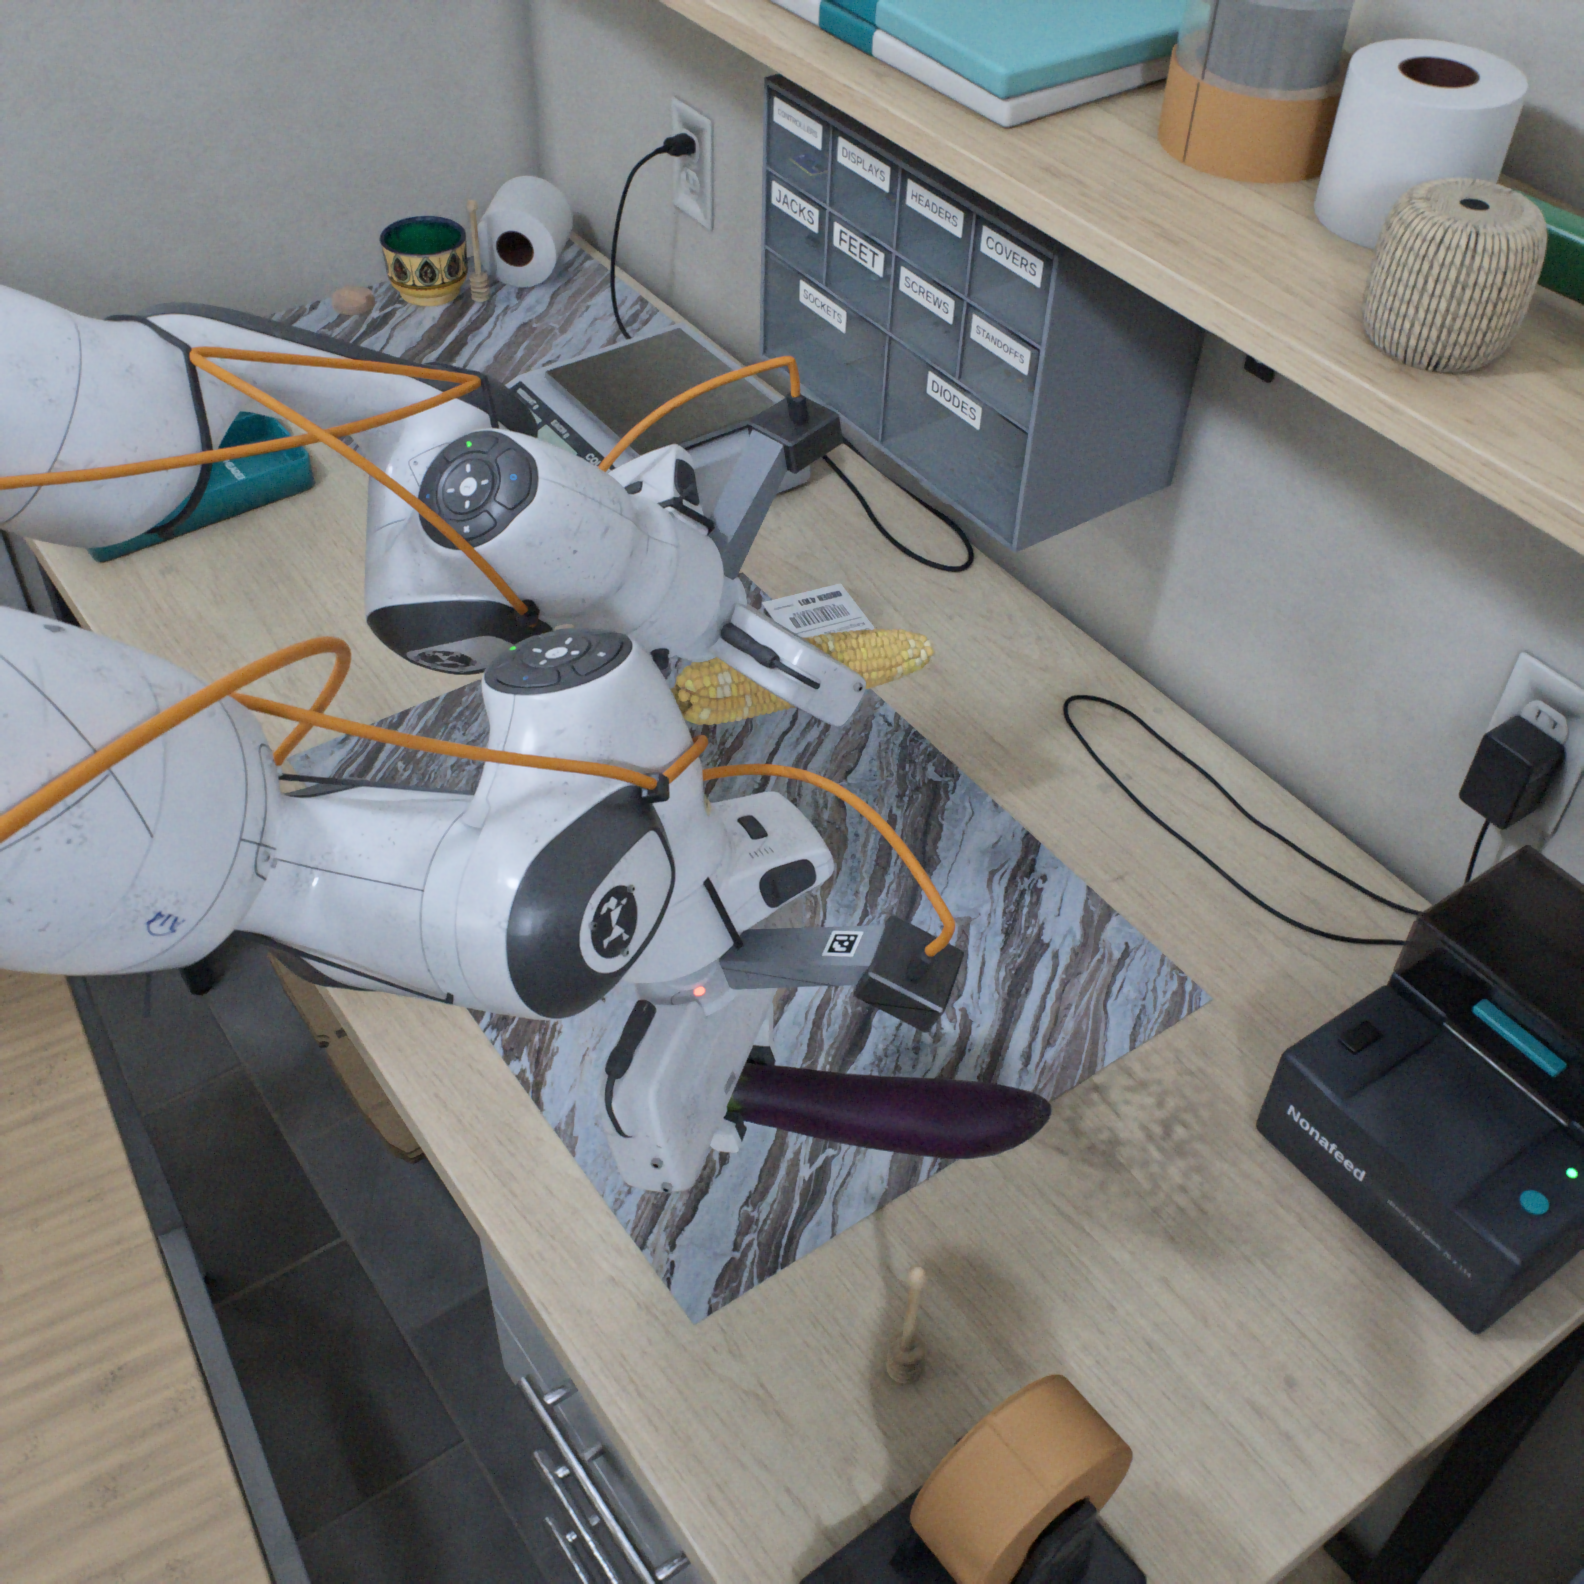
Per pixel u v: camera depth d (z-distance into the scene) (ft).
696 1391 3.195
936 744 4.477
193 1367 3.385
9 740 1.560
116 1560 3.118
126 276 5.839
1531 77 3.129
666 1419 3.155
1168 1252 3.431
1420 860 4.147
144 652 1.814
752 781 4.354
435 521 2.851
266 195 5.961
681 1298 3.326
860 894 4.089
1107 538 4.637
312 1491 5.992
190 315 2.881
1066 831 4.264
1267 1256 3.431
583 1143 3.571
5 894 1.599
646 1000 2.822
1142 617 4.647
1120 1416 3.184
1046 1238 3.446
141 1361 3.391
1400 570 3.841
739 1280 3.357
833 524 5.157
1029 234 3.645
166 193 5.752
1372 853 4.274
